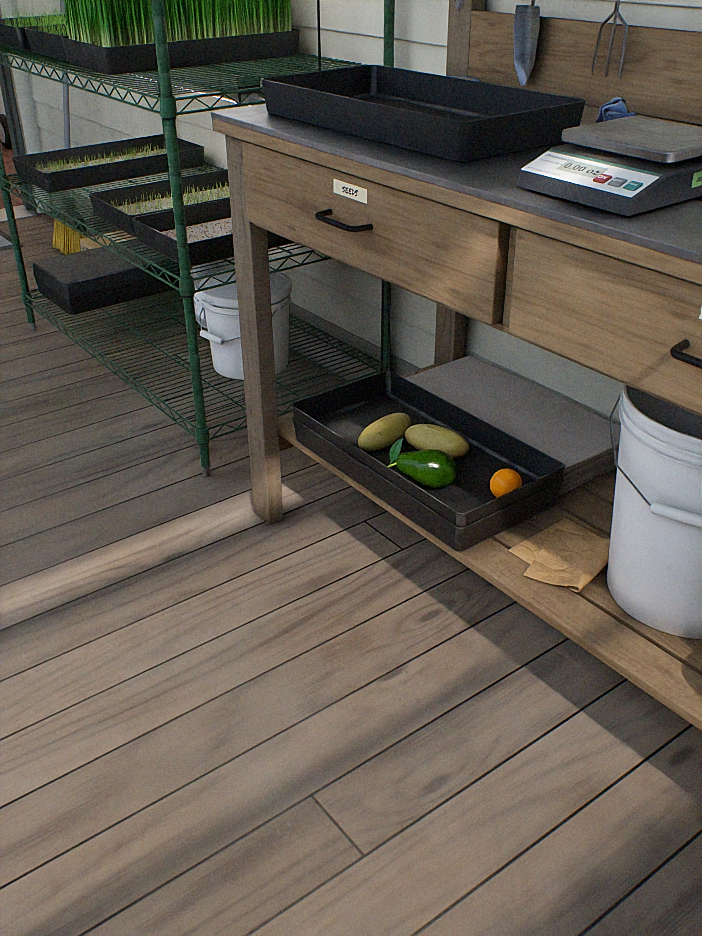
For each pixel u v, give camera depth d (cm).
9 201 291.3
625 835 141.2
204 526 213.3
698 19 156.1
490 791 148.5
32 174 273.1
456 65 196.2
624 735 158.2
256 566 200.1
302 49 245.6
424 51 210.1
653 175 110.4
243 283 186.5
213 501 222.3
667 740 157.2
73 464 237.9
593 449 182.7
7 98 414.3
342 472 187.1
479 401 200.9
